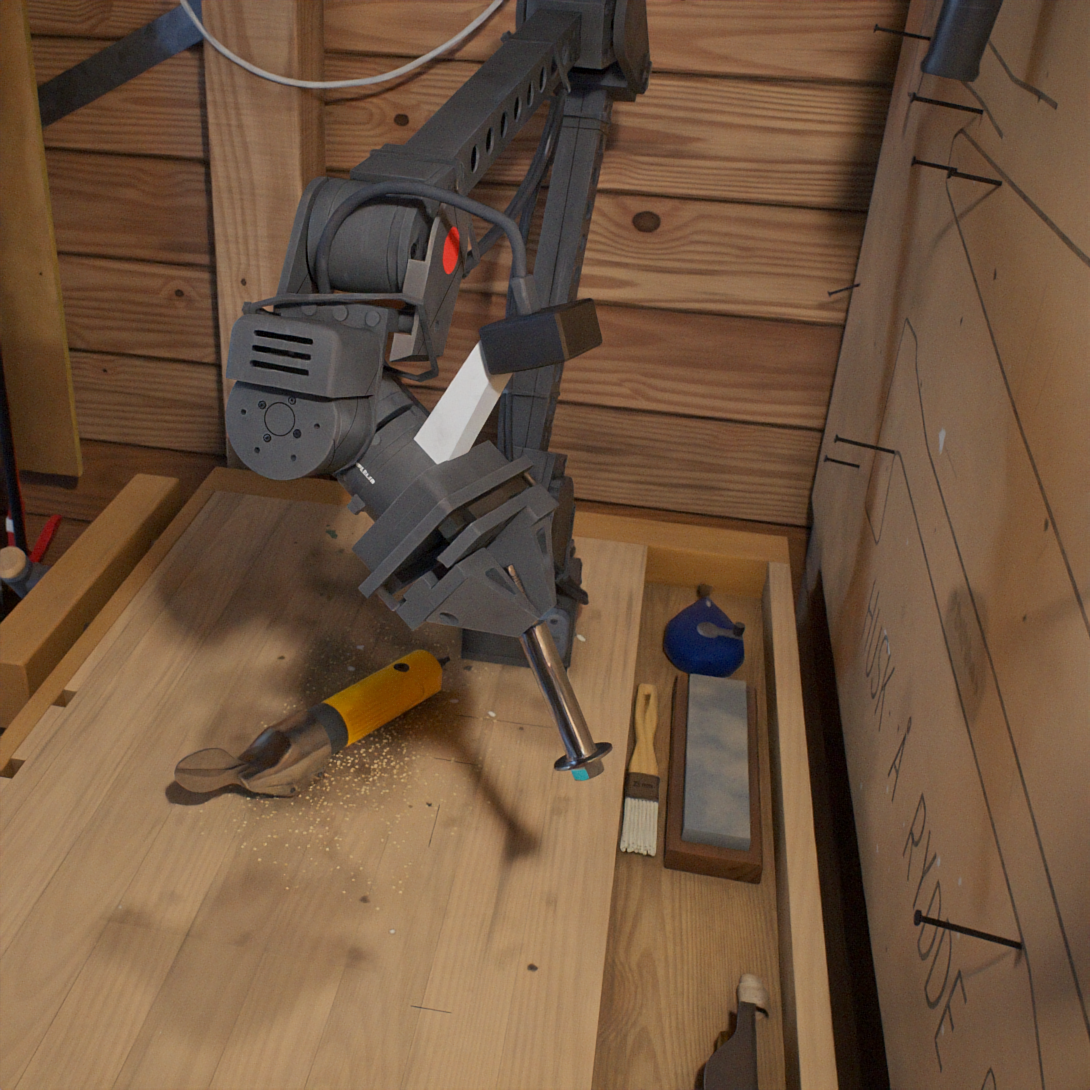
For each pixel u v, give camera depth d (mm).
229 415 579
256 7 1202
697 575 1287
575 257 995
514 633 616
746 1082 734
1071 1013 478
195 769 864
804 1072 741
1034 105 685
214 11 1212
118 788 944
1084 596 519
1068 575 541
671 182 1290
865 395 1113
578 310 565
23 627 1128
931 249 909
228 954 809
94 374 1550
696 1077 788
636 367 1394
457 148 683
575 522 1322
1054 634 549
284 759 910
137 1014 766
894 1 1168
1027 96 701
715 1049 806
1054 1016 495
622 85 968
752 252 1306
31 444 1486
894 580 895
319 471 582
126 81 1363
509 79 766
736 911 910
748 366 1365
